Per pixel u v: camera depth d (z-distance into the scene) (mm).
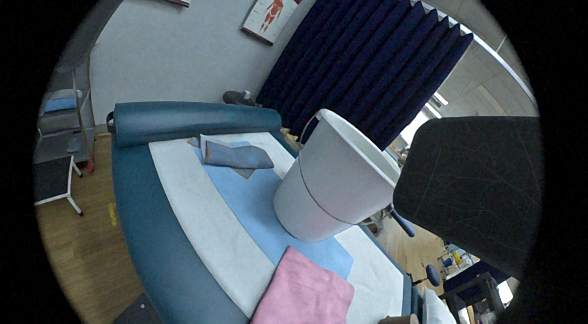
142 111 269
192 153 376
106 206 553
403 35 786
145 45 614
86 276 272
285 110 1585
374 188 229
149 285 147
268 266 281
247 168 453
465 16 733
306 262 316
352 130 425
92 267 322
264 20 1023
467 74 1695
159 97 1001
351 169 233
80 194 450
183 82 1072
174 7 544
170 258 195
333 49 1104
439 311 290
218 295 196
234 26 955
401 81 889
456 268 3543
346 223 287
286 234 363
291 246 335
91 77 443
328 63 1208
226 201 338
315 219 310
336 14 989
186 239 234
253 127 596
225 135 513
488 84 1308
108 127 214
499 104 1314
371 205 254
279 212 377
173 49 792
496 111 1516
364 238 524
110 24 326
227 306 190
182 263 201
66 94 286
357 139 435
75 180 454
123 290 374
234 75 1389
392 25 805
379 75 1051
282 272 279
